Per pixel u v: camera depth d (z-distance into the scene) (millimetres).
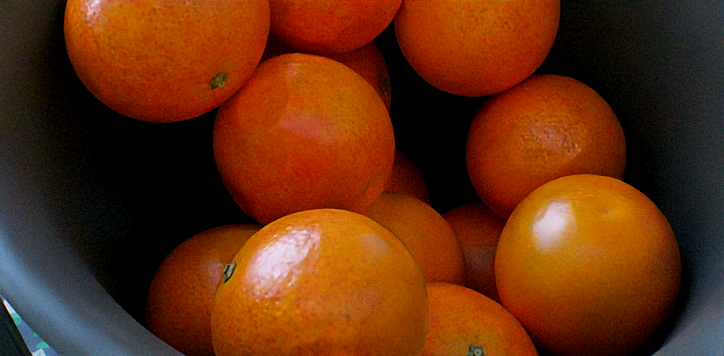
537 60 452
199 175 539
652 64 463
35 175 350
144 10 364
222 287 352
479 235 494
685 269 428
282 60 410
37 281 299
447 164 602
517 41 438
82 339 288
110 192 450
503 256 415
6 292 300
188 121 513
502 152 457
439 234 450
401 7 456
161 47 367
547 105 455
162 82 374
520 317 410
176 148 512
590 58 496
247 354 332
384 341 329
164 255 521
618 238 392
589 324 393
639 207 405
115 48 367
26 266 302
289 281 327
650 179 480
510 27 435
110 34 367
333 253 331
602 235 392
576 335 397
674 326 398
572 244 392
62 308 294
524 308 404
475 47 437
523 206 419
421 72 462
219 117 412
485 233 495
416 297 341
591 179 417
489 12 432
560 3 492
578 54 501
